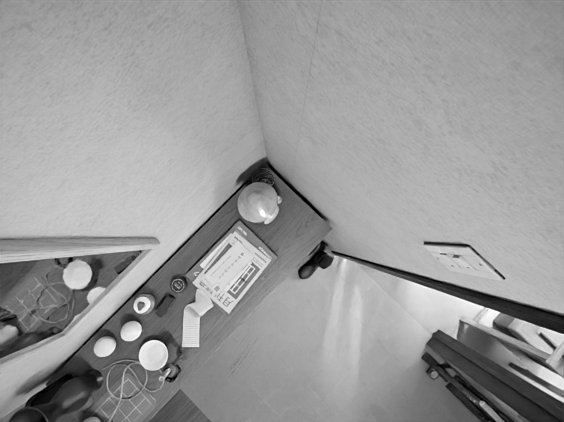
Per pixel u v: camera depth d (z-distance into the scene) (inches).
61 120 11.56
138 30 11.21
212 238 41.24
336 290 76.91
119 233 23.24
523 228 11.06
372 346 75.52
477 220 13.03
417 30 7.98
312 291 76.90
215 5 13.24
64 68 10.12
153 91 14.29
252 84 21.72
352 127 15.17
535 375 67.70
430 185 13.76
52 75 9.98
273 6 12.17
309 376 74.83
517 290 15.32
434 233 17.74
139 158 17.63
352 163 19.01
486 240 13.78
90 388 36.38
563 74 6.18
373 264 41.93
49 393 35.71
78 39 9.75
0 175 11.30
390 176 16.25
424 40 8.05
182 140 19.96
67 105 11.27
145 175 19.65
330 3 9.63
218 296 39.60
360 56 10.51
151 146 17.66
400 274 32.40
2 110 9.58
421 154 12.36
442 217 15.34
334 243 60.69
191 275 40.11
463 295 21.31
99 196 17.38
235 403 74.24
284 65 15.56
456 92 8.58
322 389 74.52
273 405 74.17
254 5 13.22
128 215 22.11
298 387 74.58
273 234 41.28
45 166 12.64
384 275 77.26
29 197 13.25
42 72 9.66
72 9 8.96
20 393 35.16
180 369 39.43
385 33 8.88
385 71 10.14
